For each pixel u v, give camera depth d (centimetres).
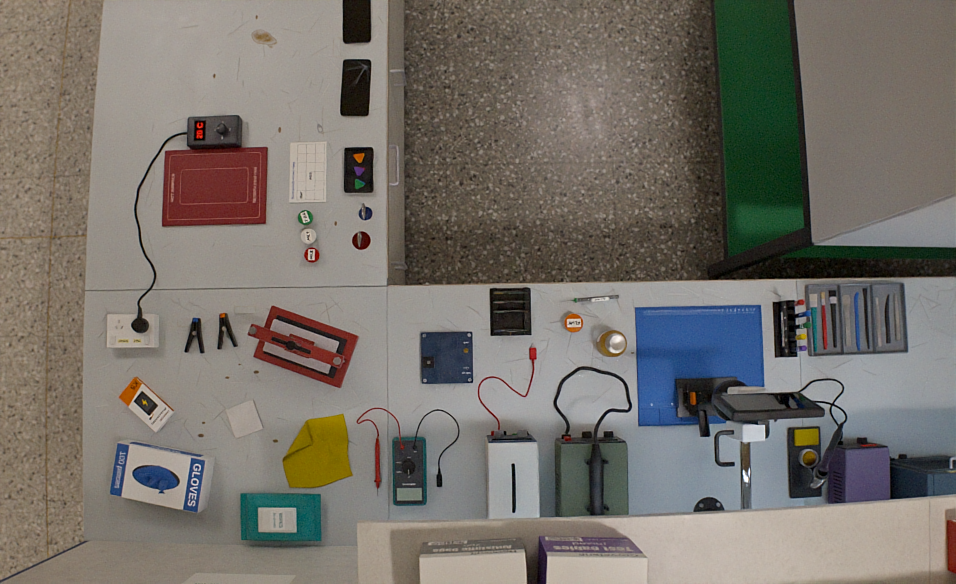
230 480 172.0
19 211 265.5
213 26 183.0
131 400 172.3
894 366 174.8
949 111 120.9
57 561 150.2
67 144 268.1
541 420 173.5
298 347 158.7
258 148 178.9
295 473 172.0
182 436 172.9
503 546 114.7
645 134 268.6
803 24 178.3
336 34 182.8
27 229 264.8
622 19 273.0
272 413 173.5
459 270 263.5
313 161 179.2
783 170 243.6
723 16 249.0
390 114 209.8
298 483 171.7
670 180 266.9
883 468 162.5
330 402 173.8
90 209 178.3
